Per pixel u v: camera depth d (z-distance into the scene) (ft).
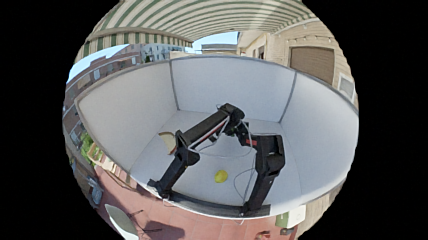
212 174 1.728
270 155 0.699
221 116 1.112
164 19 2.034
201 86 3.069
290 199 0.867
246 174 1.669
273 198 1.063
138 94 1.809
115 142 1.213
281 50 4.628
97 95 0.688
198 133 0.935
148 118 2.304
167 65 2.638
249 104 3.035
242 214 0.713
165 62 2.490
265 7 1.259
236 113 1.187
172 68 2.848
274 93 2.535
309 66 2.334
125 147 1.497
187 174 1.710
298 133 1.817
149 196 2.583
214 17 2.948
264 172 0.651
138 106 1.880
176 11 1.716
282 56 4.776
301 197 0.744
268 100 2.744
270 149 0.774
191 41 6.671
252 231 1.263
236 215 0.893
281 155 0.699
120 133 1.373
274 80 2.292
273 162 0.630
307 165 1.108
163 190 0.913
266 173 0.620
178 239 0.980
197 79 2.943
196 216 2.192
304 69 2.856
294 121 2.097
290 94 2.291
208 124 1.025
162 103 2.858
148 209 1.972
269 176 0.617
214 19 3.208
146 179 1.445
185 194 1.331
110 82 0.937
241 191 1.364
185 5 1.440
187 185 1.500
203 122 1.058
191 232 1.456
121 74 1.155
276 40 4.828
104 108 0.914
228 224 1.827
